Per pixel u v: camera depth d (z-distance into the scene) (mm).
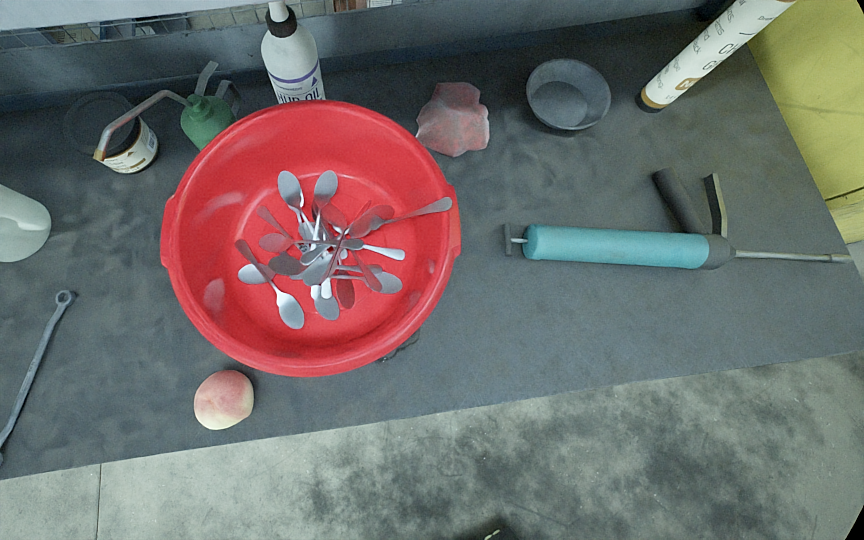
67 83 677
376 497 1309
